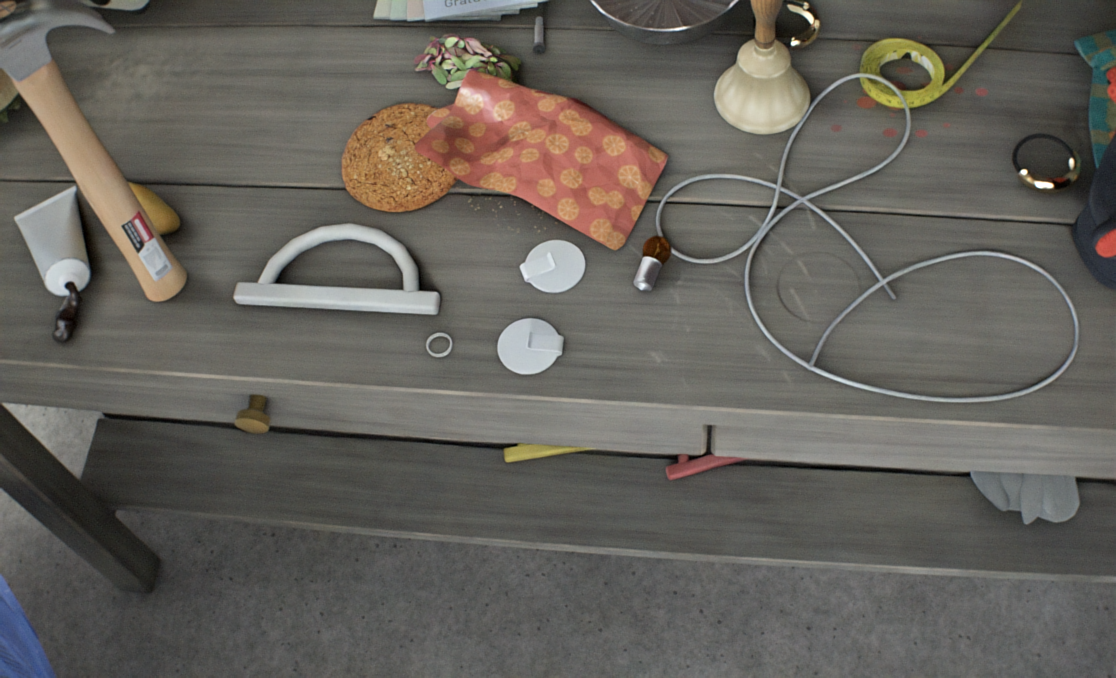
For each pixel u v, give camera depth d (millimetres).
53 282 1034
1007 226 1013
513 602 1698
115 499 1598
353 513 1564
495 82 1089
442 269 1036
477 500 1560
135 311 1042
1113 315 965
